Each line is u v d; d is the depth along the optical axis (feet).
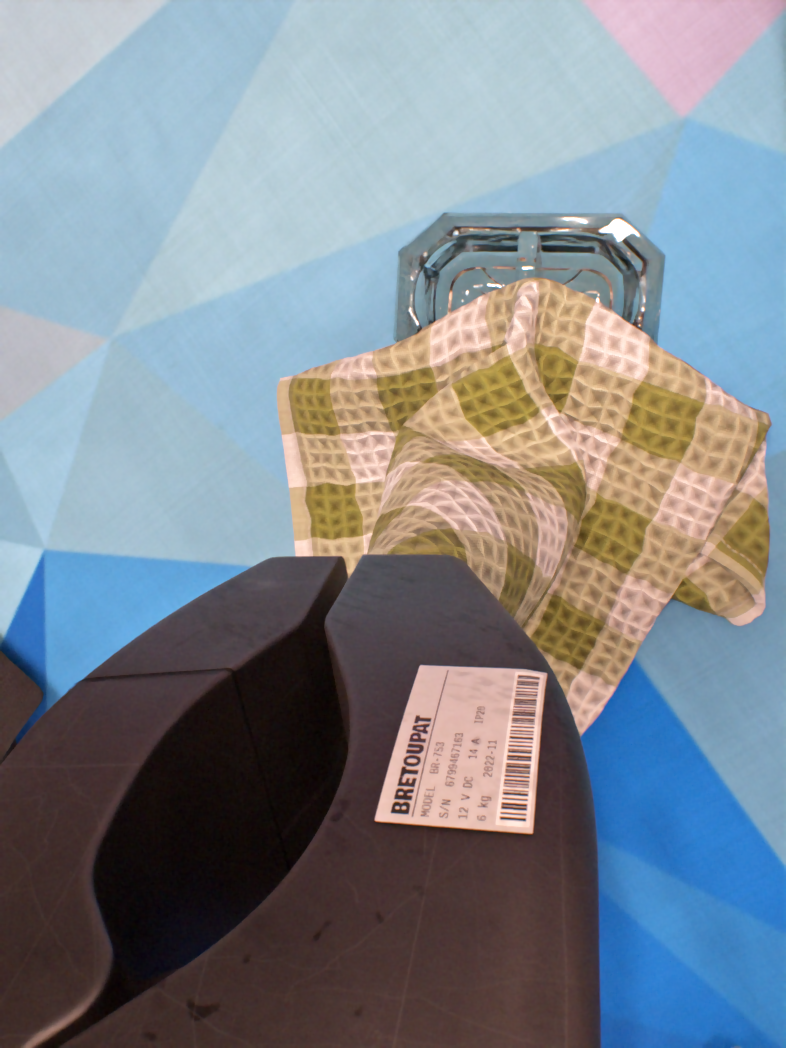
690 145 1.019
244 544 1.192
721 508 0.983
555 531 0.828
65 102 1.193
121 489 1.226
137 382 1.206
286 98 1.122
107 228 1.195
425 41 1.076
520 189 1.067
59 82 1.192
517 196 1.068
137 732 0.322
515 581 0.739
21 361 1.244
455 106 1.075
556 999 0.220
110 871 0.285
